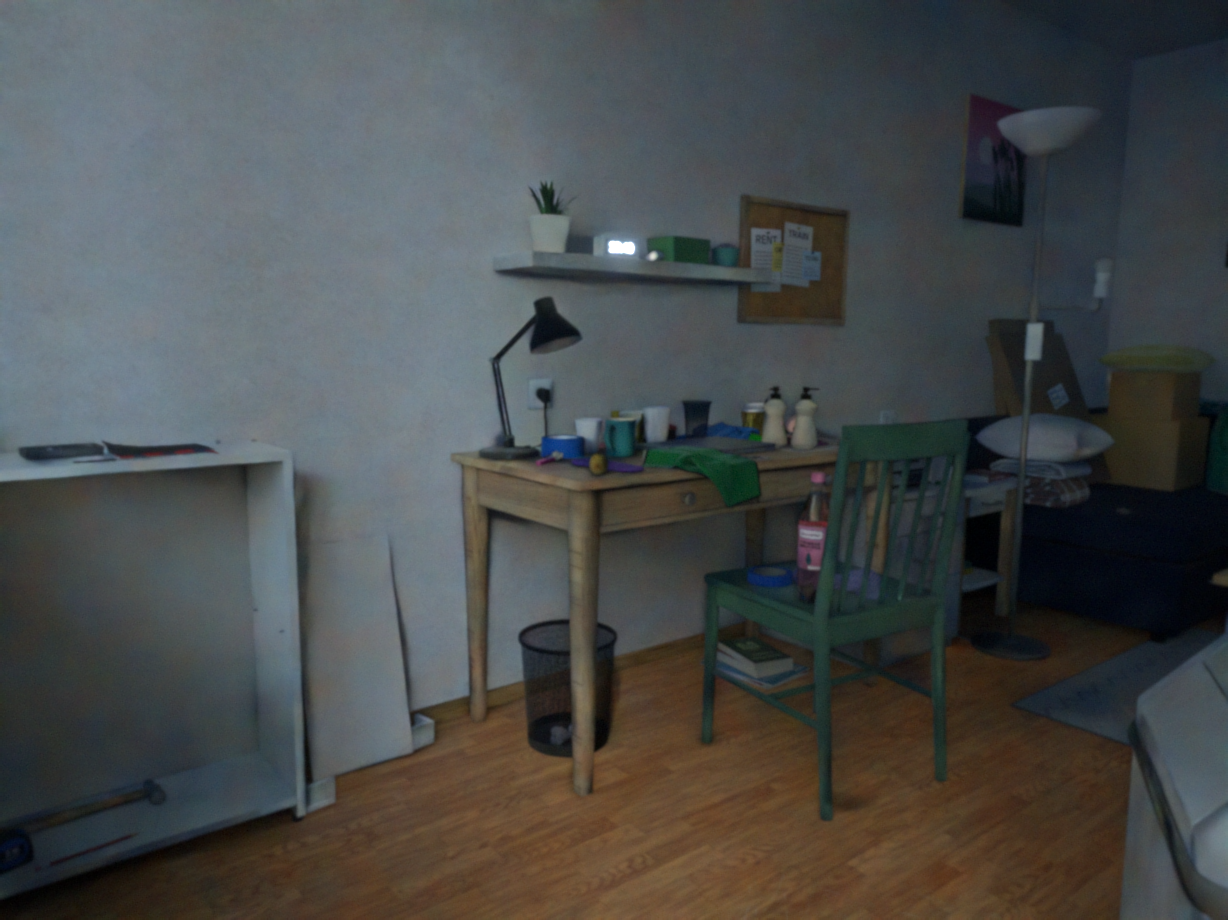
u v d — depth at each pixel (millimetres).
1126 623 3179
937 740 2131
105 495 1865
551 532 2623
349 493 2226
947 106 3593
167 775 2004
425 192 2261
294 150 2054
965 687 2725
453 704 2466
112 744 1928
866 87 3273
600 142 2575
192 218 1939
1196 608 3143
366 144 2155
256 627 2062
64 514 1824
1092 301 4545
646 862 1793
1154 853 870
